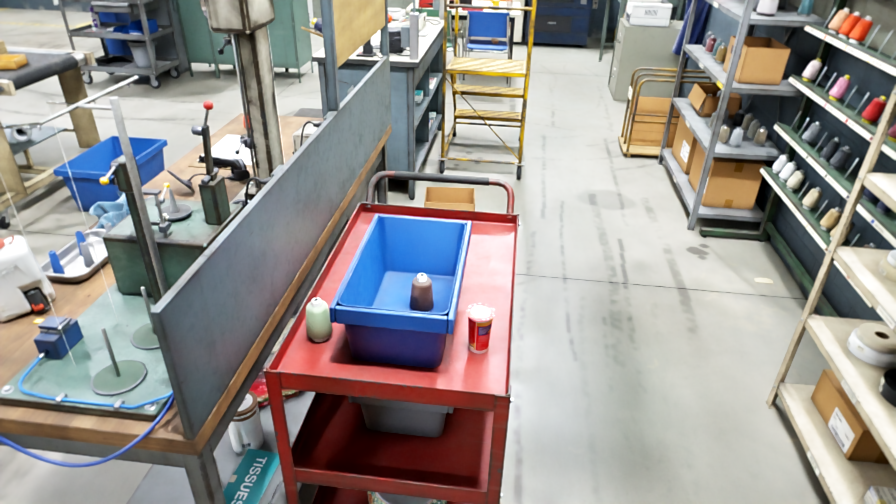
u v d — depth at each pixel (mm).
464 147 4888
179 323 1039
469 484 1537
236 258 1239
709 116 4056
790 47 3606
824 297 2921
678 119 4846
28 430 1172
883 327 2078
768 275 3339
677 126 4462
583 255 3476
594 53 7874
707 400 2499
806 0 3180
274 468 1826
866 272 1958
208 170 1395
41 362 1267
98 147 3952
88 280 1568
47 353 1257
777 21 3117
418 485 1491
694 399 2502
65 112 978
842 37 2770
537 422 2373
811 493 2120
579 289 3176
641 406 2461
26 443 1317
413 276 1758
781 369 2389
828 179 2688
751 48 3282
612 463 2211
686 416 2419
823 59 3100
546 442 2288
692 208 3715
